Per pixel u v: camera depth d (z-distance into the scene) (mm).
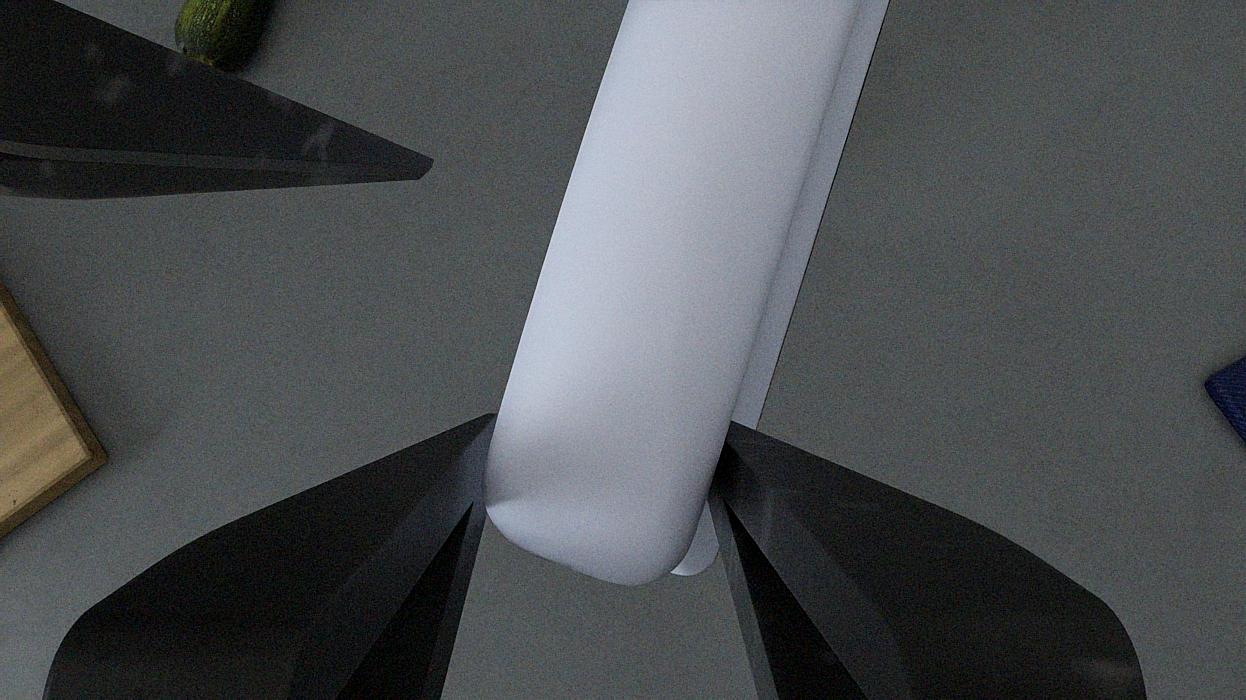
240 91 123
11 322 457
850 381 432
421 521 102
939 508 96
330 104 494
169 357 462
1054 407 421
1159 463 411
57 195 137
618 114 115
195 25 469
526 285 457
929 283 442
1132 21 471
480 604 417
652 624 409
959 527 91
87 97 110
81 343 468
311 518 94
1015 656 70
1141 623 394
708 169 110
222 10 474
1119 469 411
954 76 470
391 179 151
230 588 77
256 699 68
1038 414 421
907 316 438
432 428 441
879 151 462
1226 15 468
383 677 108
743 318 114
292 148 128
